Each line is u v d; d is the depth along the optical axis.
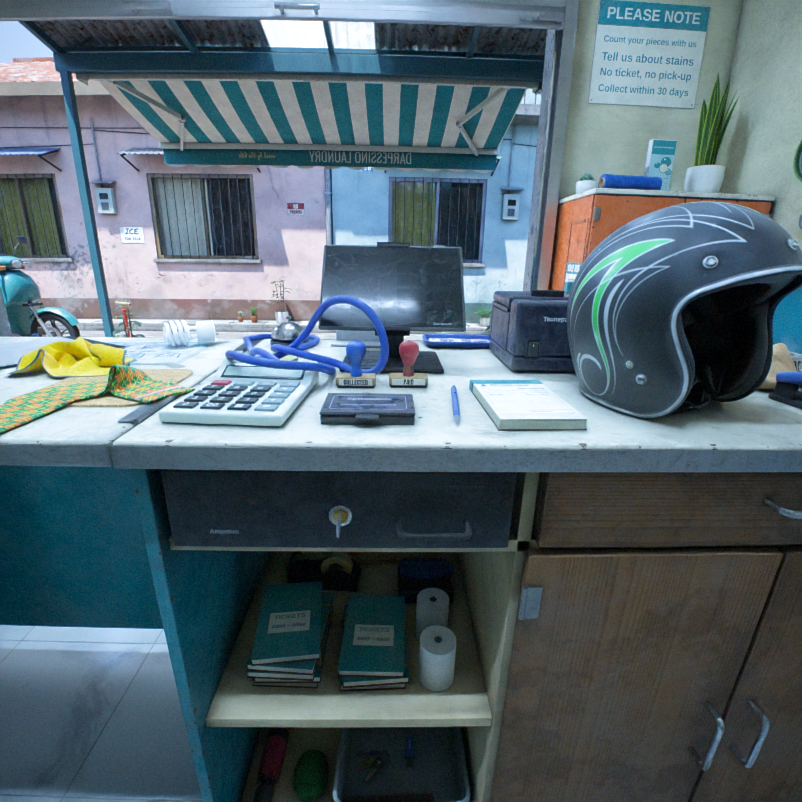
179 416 0.507
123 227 6.230
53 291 6.490
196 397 0.549
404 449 0.470
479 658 0.771
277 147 4.568
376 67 3.266
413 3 1.769
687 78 1.931
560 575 0.551
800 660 0.612
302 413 0.556
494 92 3.545
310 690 0.706
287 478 0.501
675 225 0.495
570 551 0.551
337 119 4.052
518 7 1.781
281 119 4.058
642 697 0.625
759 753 0.675
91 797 0.890
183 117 3.941
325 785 0.824
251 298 6.594
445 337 1.038
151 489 0.508
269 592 0.822
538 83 3.373
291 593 0.821
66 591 1.163
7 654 1.210
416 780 0.856
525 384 0.650
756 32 1.778
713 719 0.645
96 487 1.065
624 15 1.851
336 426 0.517
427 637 0.716
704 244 0.469
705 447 0.480
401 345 0.657
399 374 0.681
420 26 3.059
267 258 6.418
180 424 0.513
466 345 0.959
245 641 0.794
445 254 0.791
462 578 0.958
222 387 0.596
